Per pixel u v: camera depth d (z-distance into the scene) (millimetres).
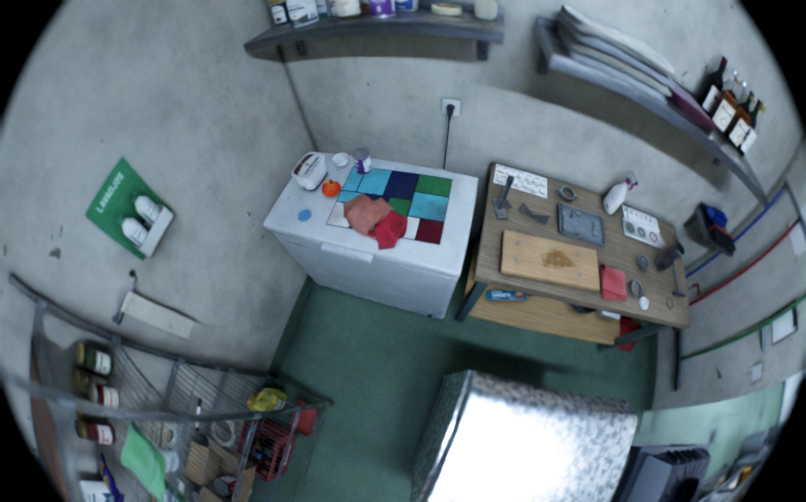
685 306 798
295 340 1760
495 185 1189
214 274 1005
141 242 561
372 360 1677
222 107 797
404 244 1101
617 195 979
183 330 793
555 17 548
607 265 957
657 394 1156
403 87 1043
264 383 1519
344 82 1085
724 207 676
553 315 1513
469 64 855
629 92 415
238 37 693
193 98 646
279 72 1019
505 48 740
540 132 1013
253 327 1354
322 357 1698
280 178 1327
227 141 893
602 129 849
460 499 541
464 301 1501
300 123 1339
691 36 247
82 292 364
